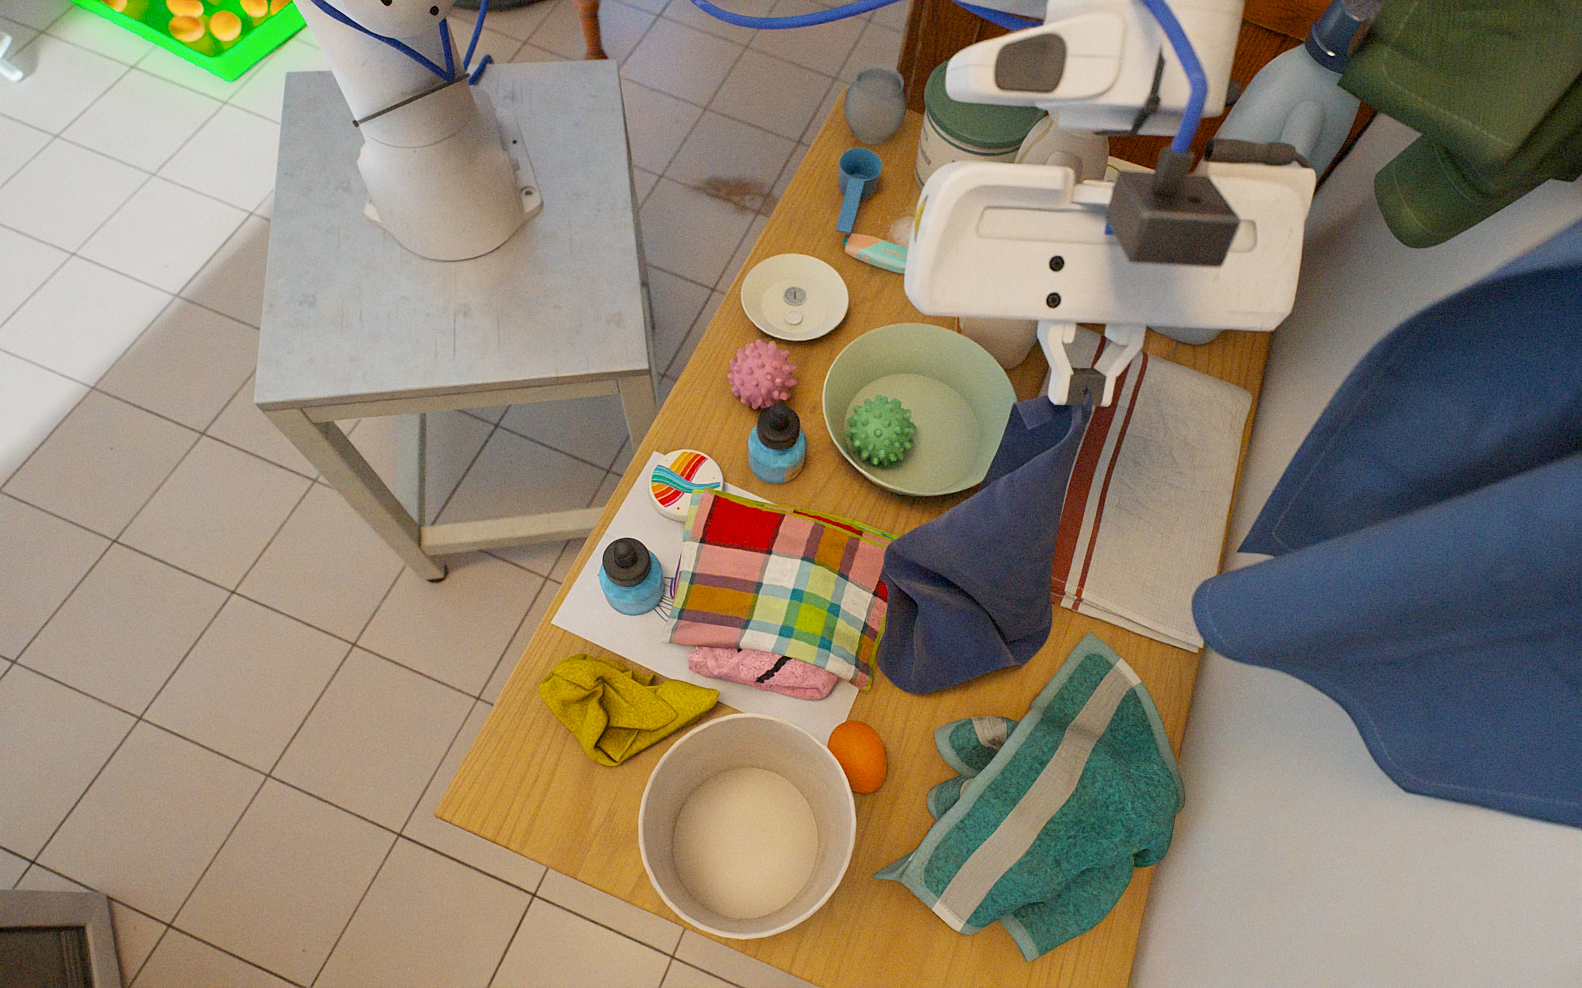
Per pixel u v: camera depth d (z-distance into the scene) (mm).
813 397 839
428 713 1271
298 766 1226
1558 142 443
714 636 703
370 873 1180
